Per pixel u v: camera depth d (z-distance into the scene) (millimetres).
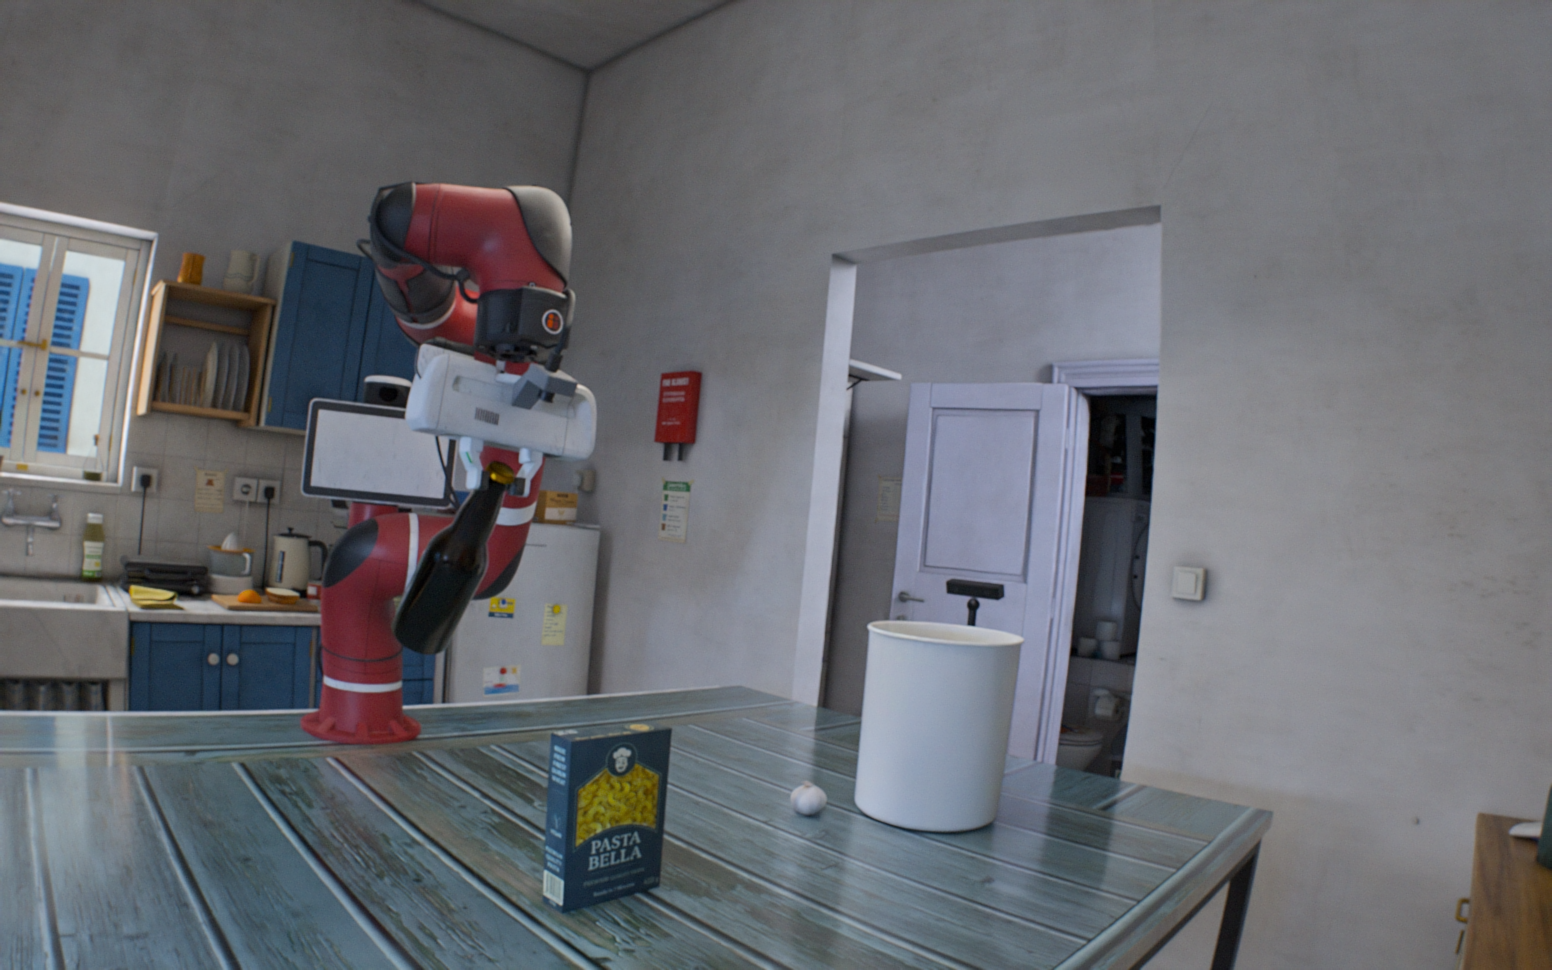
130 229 2546
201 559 2774
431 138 3324
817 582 2691
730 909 893
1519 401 1368
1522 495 1355
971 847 1136
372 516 1391
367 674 1360
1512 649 1341
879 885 989
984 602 3600
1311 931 1535
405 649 2759
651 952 775
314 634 2550
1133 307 3411
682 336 3149
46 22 2216
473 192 838
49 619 1943
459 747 1392
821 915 895
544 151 3707
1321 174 1674
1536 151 1337
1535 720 1290
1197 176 1885
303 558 2849
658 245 3306
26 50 2185
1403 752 1468
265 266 2896
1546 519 1317
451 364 792
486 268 841
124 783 943
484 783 1220
